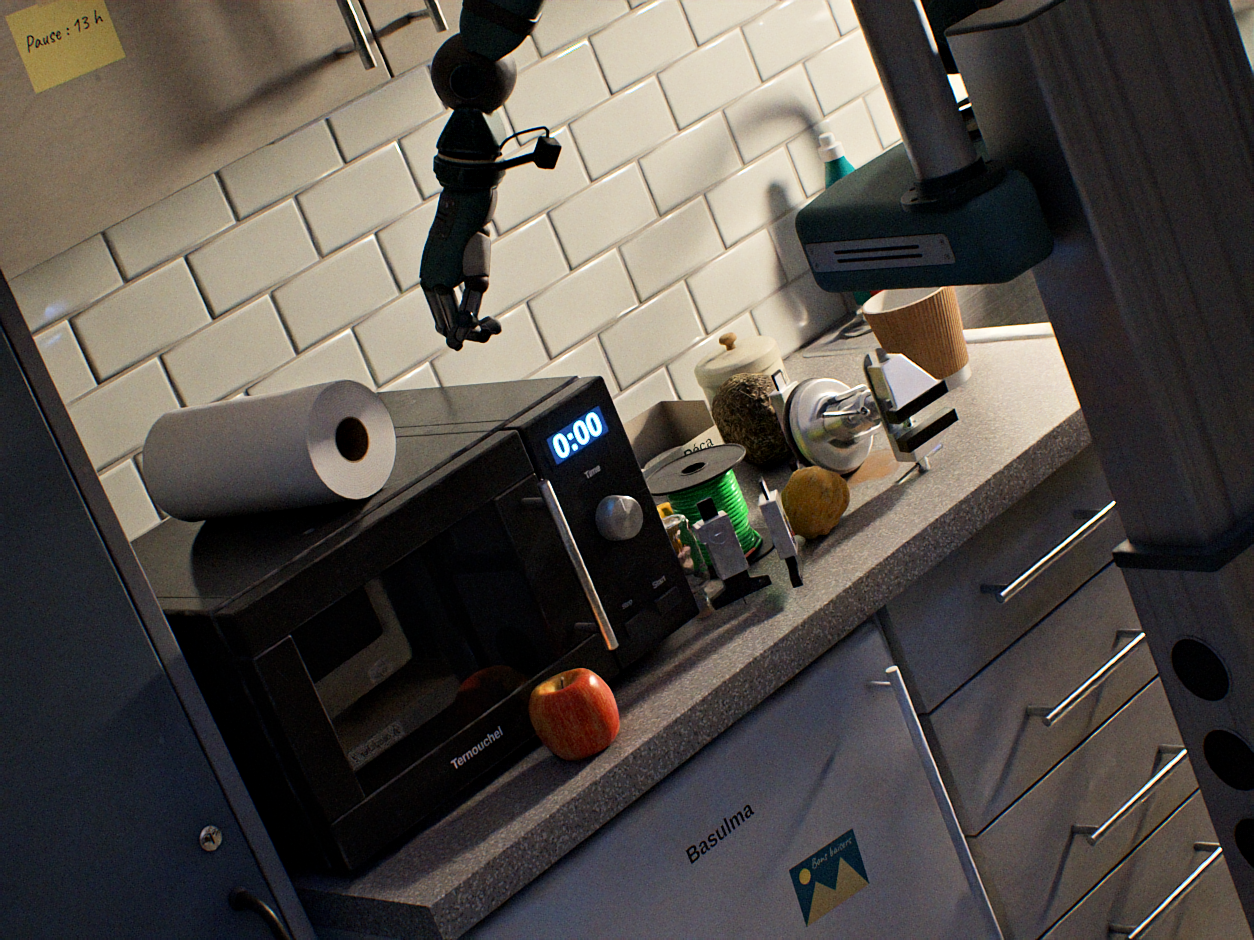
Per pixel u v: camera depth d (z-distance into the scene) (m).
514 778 2.575
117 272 2.906
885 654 2.771
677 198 3.398
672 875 2.588
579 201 3.301
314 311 3.060
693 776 2.608
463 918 2.407
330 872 2.532
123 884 2.346
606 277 3.324
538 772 2.567
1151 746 3.054
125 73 2.564
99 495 2.342
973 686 2.877
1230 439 2.445
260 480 2.574
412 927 2.420
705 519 2.735
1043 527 2.951
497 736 2.583
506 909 2.473
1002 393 3.067
